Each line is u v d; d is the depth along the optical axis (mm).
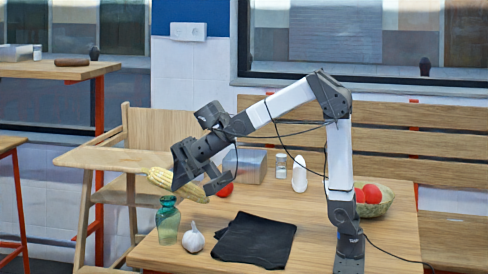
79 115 6160
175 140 2256
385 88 2232
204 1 2410
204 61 2412
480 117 2089
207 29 2408
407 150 2155
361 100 2204
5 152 2117
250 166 1701
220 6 2392
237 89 2377
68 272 2495
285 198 1585
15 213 2653
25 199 2638
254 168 1699
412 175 2152
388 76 2363
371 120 2188
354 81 2384
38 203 2621
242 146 2323
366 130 2193
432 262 1760
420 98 2194
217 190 1271
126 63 9982
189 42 2428
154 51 2469
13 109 6453
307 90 1224
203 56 2413
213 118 1305
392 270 1174
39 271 2502
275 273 1158
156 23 2466
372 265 1195
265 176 1775
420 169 2144
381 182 1726
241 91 2373
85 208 1986
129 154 1931
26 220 2638
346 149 1208
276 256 1214
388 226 1397
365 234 1230
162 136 2270
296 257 1229
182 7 2435
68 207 2582
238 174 1708
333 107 1194
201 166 1316
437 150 2128
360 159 2200
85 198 1987
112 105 6723
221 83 2394
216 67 2399
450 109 2115
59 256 2597
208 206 1521
